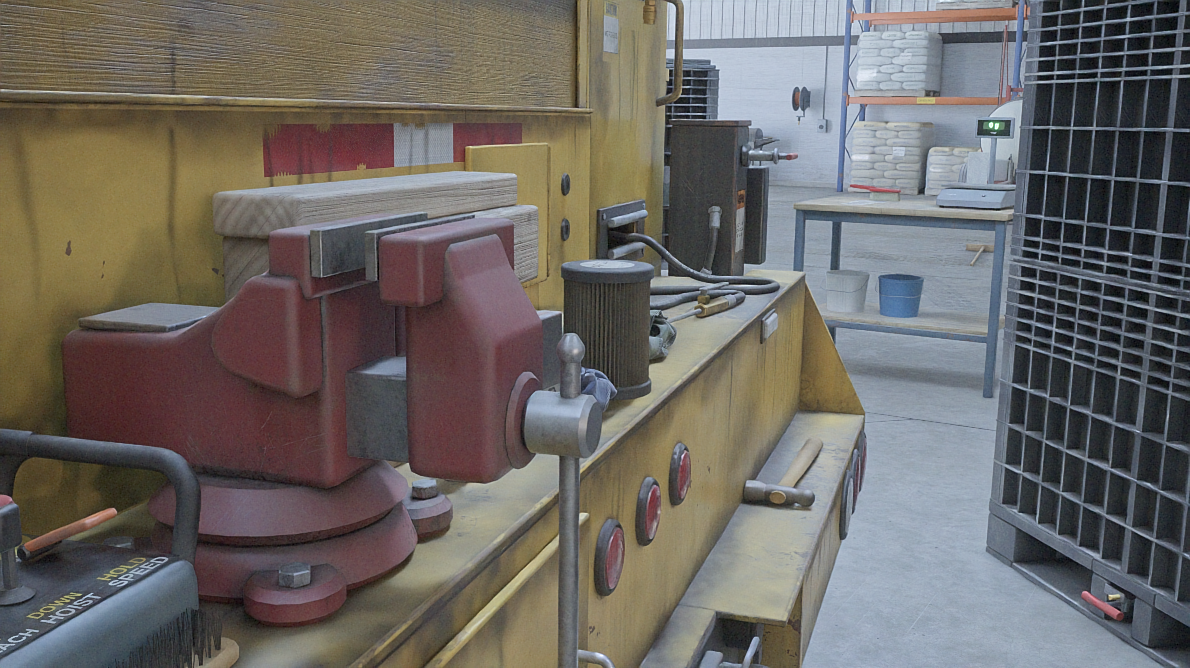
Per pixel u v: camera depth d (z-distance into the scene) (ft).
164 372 2.600
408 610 2.469
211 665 2.126
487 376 2.363
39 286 2.733
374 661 2.280
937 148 62.473
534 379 2.526
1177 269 8.664
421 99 4.651
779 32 69.853
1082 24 9.397
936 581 10.304
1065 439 9.804
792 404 7.831
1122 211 9.178
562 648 2.564
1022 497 10.469
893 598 9.926
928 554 10.943
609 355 4.300
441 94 4.821
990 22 63.550
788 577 5.182
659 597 4.545
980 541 11.298
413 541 2.770
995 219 16.669
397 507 2.786
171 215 3.166
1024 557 10.598
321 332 2.450
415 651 2.456
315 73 3.897
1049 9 9.926
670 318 5.821
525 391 2.479
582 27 6.364
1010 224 46.019
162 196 3.126
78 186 2.830
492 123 5.215
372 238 2.286
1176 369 8.551
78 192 2.831
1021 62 63.044
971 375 18.665
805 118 69.843
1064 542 9.857
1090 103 9.555
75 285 2.843
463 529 2.959
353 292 2.539
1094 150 9.338
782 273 7.930
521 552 3.032
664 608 4.640
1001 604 9.831
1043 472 10.134
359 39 4.156
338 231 2.385
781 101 70.460
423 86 4.660
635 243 7.418
